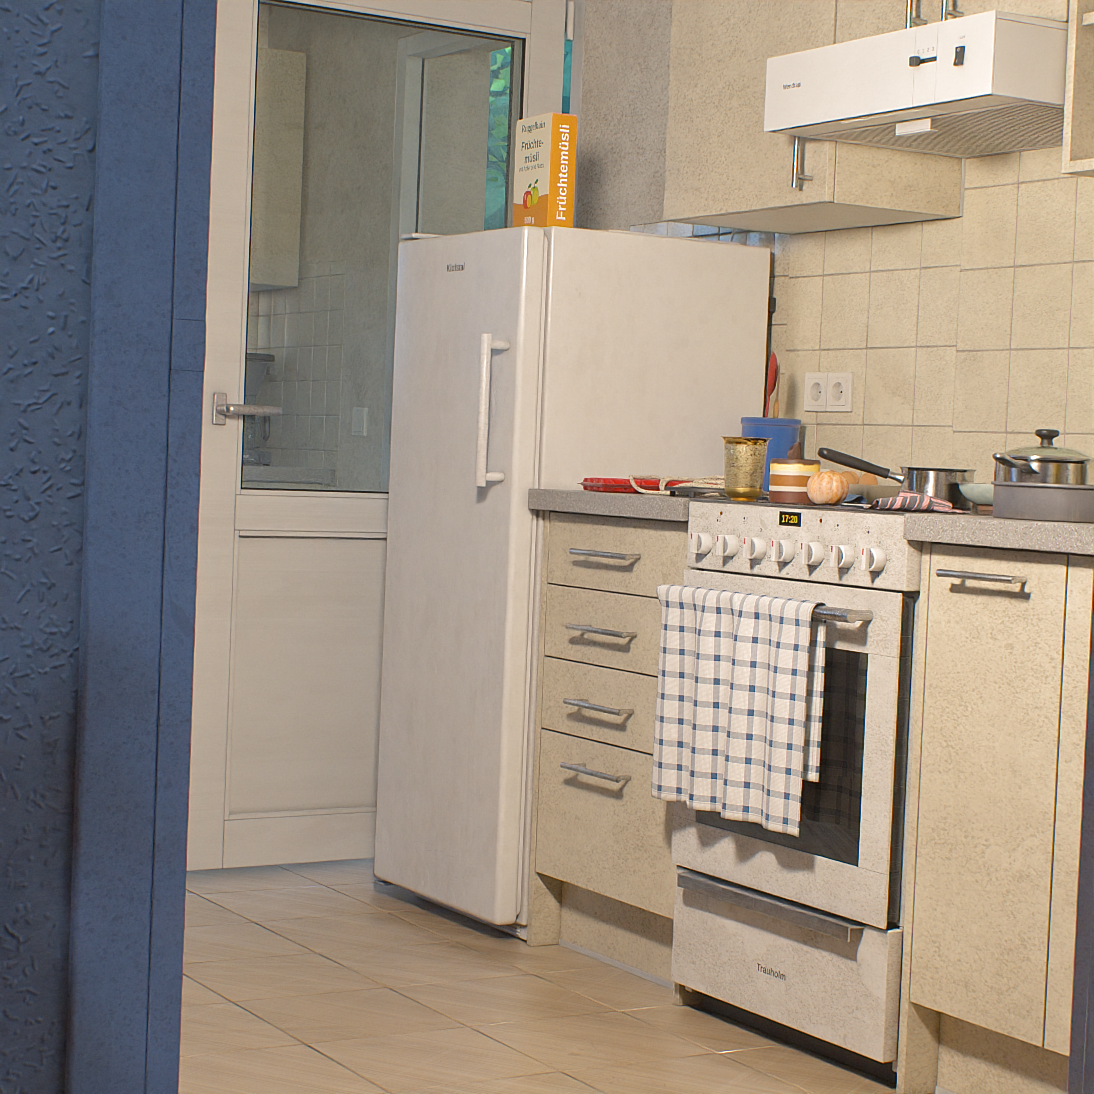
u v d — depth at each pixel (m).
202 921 4.674
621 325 4.625
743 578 3.906
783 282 4.846
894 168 4.264
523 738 4.564
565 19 5.730
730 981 3.938
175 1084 1.306
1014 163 4.229
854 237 4.630
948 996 3.491
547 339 4.541
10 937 1.264
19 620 1.257
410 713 4.878
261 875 5.197
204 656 5.131
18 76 1.240
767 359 4.891
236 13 5.087
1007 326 4.239
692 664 3.939
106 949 1.281
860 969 3.636
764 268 4.798
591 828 4.376
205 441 5.104
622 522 4.299
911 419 4.470
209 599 5.130
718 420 4.759
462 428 4.700
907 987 3.574
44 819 1.271
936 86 3.699
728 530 3.957
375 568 5.382
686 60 4.583
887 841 3.568
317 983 4.176
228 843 5.189
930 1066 3.603
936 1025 3.605
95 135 1.264
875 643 3.601
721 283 4.744
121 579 1.273
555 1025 3.941
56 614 1.268
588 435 4.599
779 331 4.856
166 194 1.274
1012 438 4.223
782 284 4.849
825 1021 3.710
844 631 3.668
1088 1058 1.915
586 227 5.529
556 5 5.538
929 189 4.309
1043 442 3.892
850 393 4.623
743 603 3.790
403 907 4.901
